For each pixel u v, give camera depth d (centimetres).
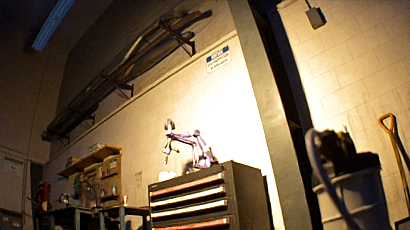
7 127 601.6
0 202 500.2
